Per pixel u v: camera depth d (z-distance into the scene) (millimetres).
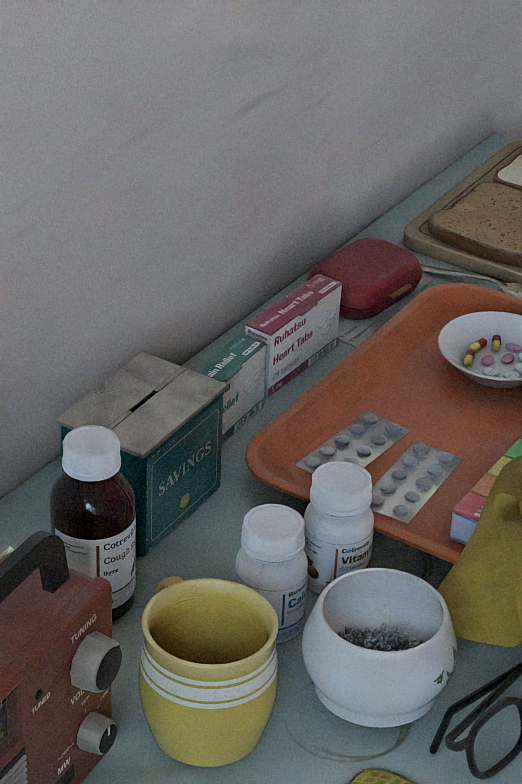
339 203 1610
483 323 1498
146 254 1374
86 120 1252
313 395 1402
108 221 1316
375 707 1113
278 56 1436
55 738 1037
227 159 1425
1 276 1231
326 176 1572
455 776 1112
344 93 1548
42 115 1208
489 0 1726
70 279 1301
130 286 1370
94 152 1272
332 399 1417
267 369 1422
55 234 1267
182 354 1470
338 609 1181
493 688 1146
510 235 1611
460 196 1692
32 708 1000
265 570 1173
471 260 1602
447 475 1354
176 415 1254
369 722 1131
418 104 1675
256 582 1175
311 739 1133
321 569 1231
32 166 1218
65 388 1344
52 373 1323
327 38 1492
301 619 1204
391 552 1286
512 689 1177
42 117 1209
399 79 1625
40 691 1000
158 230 1376
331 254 1558
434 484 1345
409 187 1719
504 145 1813
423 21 1626
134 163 1319
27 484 1333
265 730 1138
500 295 1534
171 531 1290
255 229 1500
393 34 1586
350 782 1094
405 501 1326
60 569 1028
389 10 1565
